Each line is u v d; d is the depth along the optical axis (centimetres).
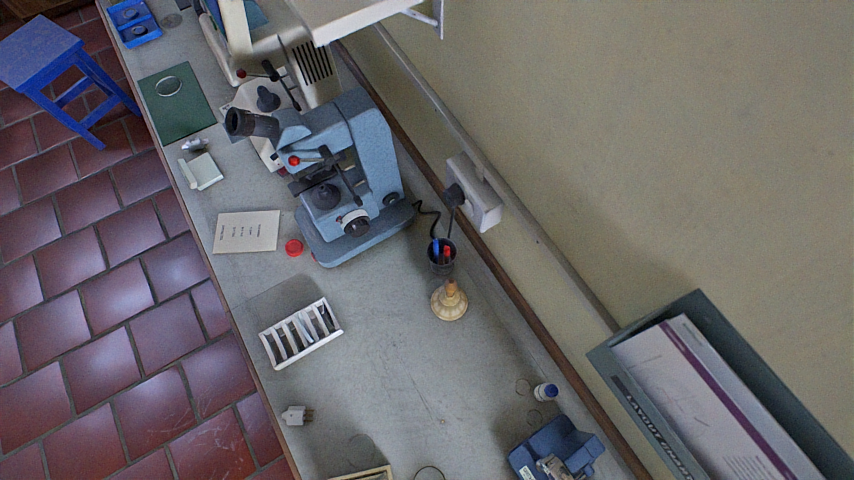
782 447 38.3
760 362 38.2
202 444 156.2
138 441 156.9
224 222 101.9
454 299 88.3
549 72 44.6
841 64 22.6
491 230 86.4
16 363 168.7
